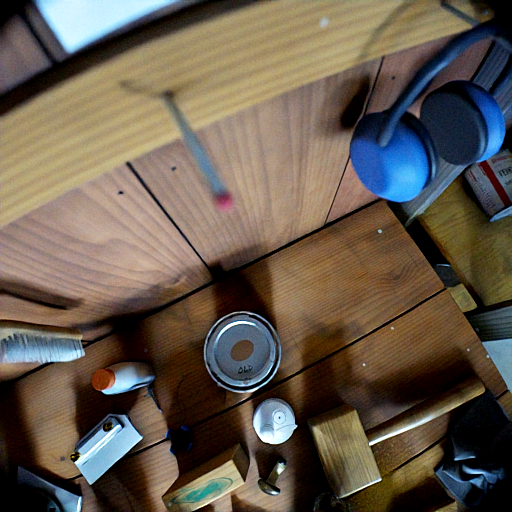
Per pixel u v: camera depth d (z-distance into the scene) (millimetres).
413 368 498
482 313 533
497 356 1233
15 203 179
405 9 185
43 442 490
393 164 244
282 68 190
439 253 781
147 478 464
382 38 202
